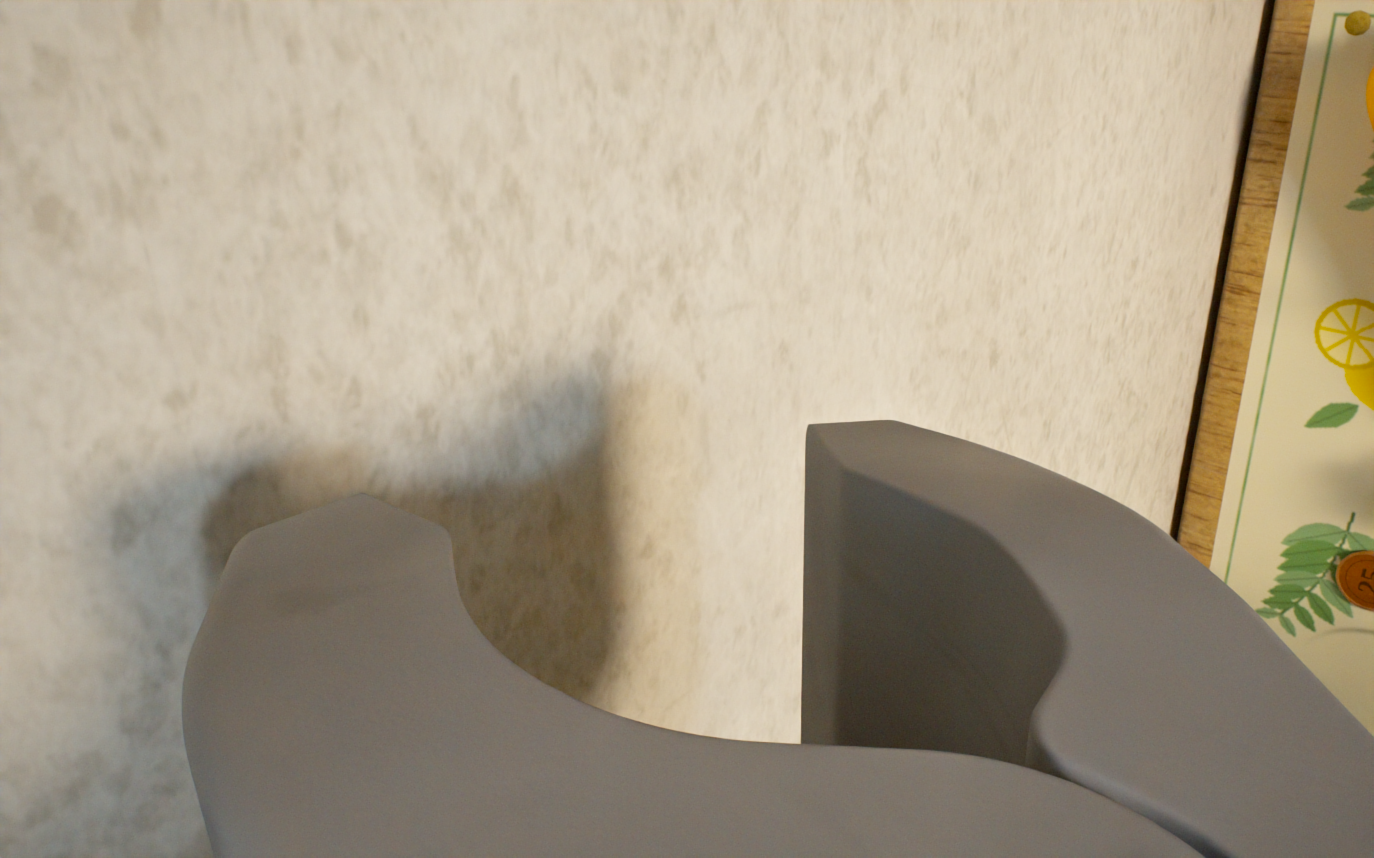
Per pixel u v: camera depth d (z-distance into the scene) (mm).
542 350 225
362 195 188
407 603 106
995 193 326
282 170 177
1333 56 404
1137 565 104
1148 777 80
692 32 228
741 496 283
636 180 229
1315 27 405
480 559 229
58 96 153
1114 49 350
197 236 171
